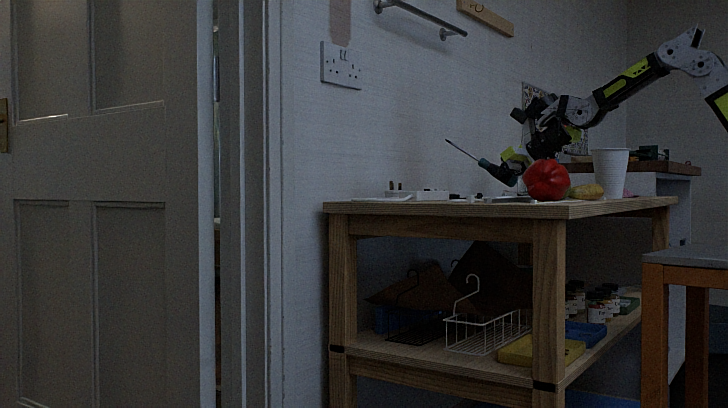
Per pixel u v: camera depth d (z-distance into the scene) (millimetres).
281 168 1207
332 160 1362
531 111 1431
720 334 2993
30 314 1679
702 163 3532
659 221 1948
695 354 1343
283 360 1215
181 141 1252
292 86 1224
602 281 2150
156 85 1319
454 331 1411
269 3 1177
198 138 1222
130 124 1358
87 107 1462
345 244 1284
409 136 1634
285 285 1215
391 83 1558
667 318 1156
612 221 2127
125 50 1385
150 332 1351
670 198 1844
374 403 1512
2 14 1713
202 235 1233
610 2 3402
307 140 1291
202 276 1234
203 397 1240
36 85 1633
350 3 1410
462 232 1143
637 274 2085
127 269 1398
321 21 1324
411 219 1204
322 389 1342
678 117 3597
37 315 1656
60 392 1591
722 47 3464
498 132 2128
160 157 1295
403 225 1215
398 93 1586
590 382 2180
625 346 2111
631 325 1506
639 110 3716
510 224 1089
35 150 1617
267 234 1190
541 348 1050
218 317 3980
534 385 1059
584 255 2183
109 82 1426
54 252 1594
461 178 1894
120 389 1426
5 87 1711
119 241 1415
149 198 1321
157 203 1313
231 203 1219
